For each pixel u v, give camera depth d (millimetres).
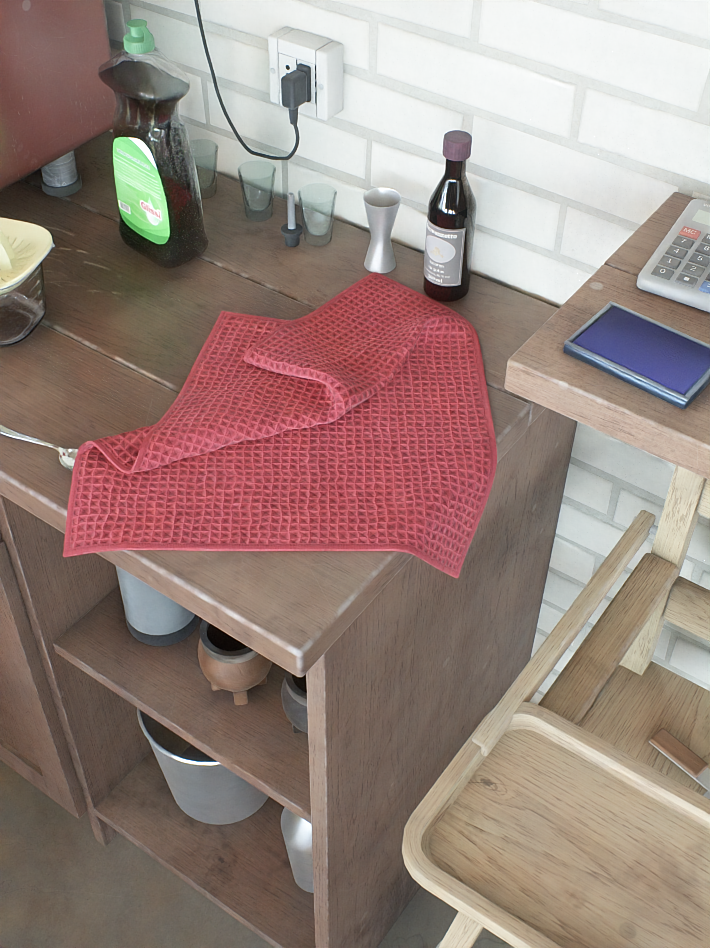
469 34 1141
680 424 854
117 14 1421
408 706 1261
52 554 1329
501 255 1280
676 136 1069
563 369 899
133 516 1022
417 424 1115
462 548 1072
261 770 1280
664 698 1298
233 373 1166
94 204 1405
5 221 1200
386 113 1259
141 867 1734
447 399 1142
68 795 1635
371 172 1324
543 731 1016
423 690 1283
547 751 1002
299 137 1274
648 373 877
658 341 906
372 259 1298
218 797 1581
